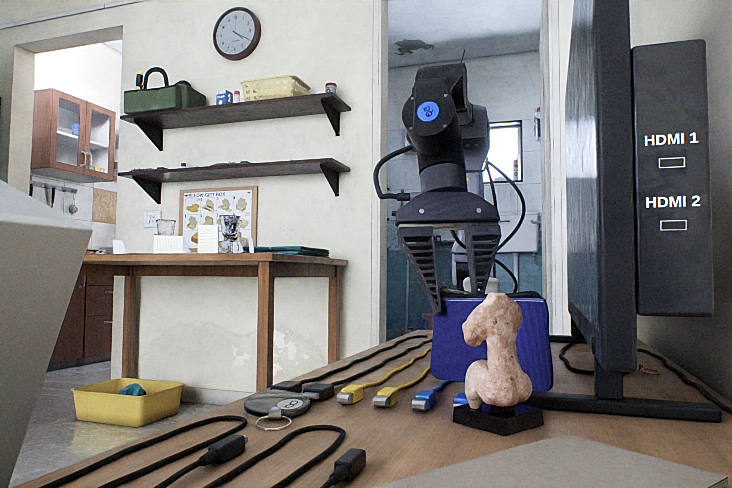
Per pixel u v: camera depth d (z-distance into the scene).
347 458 0.313
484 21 4.402
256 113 2.693
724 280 0.597
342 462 0.307
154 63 3.047
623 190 0.390
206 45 2.941
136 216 3.026
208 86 2.921
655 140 0.388
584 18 0.508
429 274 0.600
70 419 2.474
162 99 2.682
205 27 2.950
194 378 2.844
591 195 0.456
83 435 2.229
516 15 4.296
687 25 0.738
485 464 0.320
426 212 0.610
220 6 2.926
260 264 1.920
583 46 0.527
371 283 2.563
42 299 0.409
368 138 2.608
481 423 0.412
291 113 2.689
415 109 0.584
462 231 1.032
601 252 0.393
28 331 0.409
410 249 0.614
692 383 0.583
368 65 2.630
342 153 2.647
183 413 2.603
